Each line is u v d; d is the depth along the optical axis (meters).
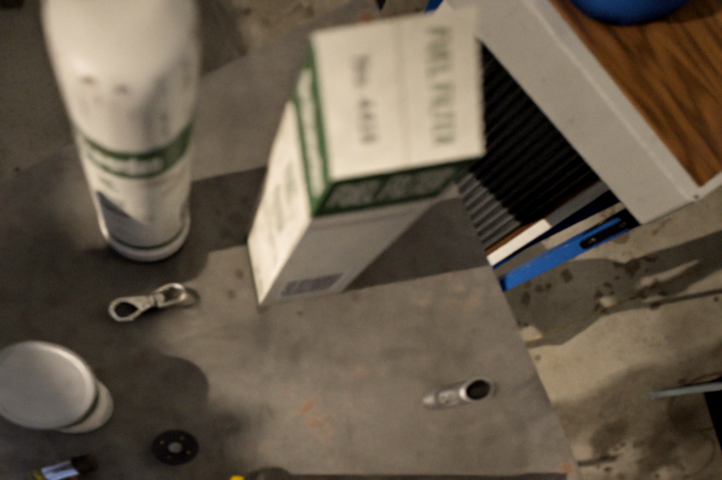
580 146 0.281
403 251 0.271
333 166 0.149
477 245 0.272
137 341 0.283
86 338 0.282
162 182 0.192
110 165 0.180
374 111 0.144
